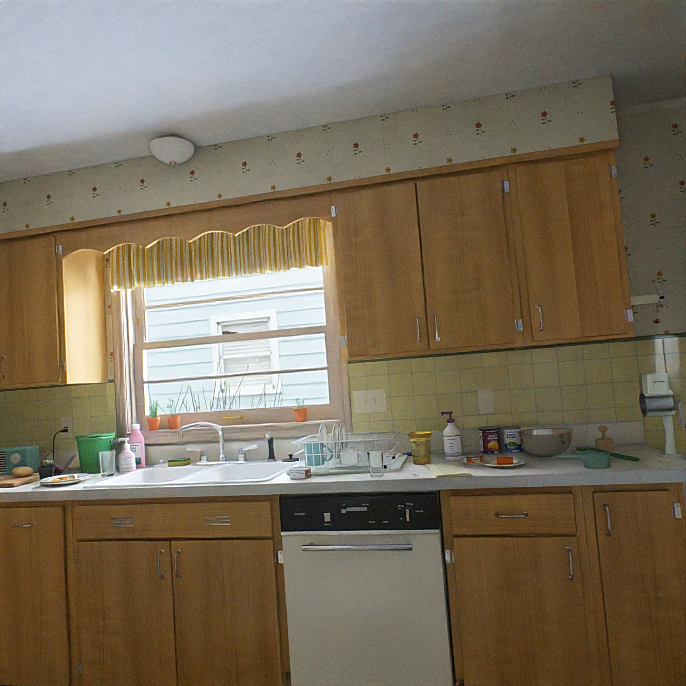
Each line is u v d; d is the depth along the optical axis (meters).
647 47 2.009
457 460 2.312
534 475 1.878
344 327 2.374
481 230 2.249
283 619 2.079
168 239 2.847
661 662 1.777
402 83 2.135
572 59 2.053
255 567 2.093
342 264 2.370
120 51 1.810
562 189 2.189
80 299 2.808
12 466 2.866
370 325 2.329
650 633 1.789
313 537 2.041
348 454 2.236
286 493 2.066
